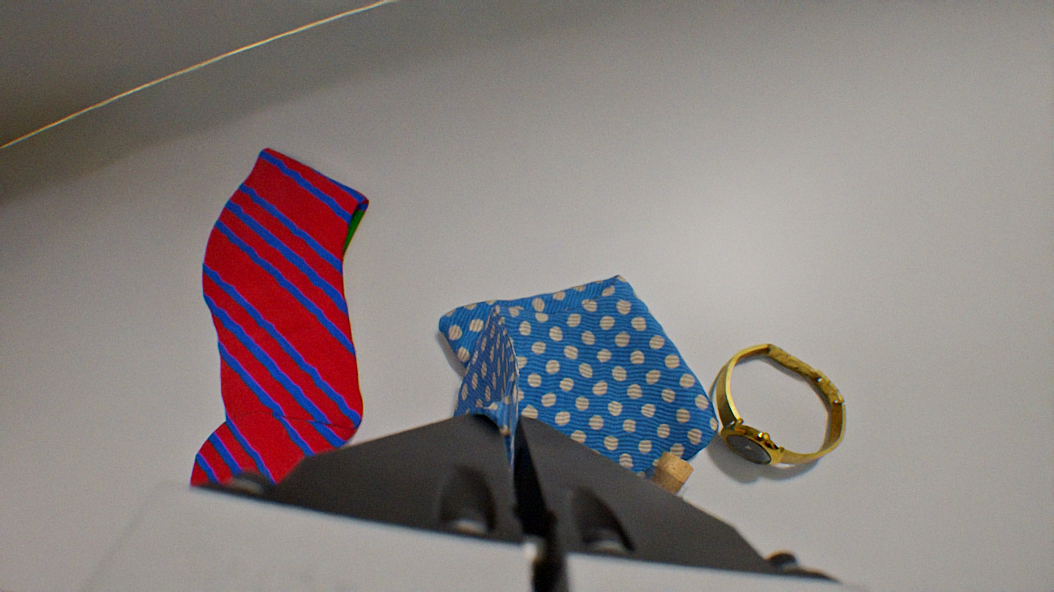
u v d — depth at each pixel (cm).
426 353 27.4
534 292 28.2
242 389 26.3
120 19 29.2
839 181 29.9
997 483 24.3
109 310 28.6
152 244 29.9
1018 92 31.8
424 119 32.0
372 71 33.4
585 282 28.3
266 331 27.6
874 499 24.4
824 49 33.0
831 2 34.4
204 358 27.6
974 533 23.6
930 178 29.8
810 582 6.7
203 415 26.6
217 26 32.3
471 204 30.0
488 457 9.5
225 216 30.0
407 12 34.9
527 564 6.0
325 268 28.6
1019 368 26.1
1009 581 22.8
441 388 26.8
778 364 26.6
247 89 33.3
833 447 23.7
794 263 28.3
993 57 32.8
